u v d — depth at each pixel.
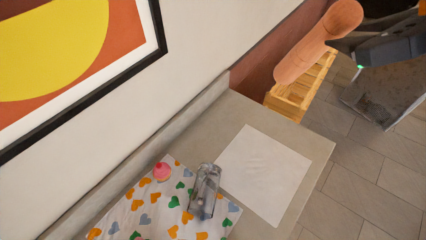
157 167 0.698
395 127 1.946
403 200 1.557
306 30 1.796
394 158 1.760
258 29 1.016
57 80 0.392
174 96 0.737
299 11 1.385
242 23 0.863
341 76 2.381
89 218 0.658
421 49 0.205
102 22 0.405
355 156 1.780
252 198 0.698
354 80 1.933
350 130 1.939
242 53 1.006
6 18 0.297
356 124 1.978
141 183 0.739
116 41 0.447
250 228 0.645
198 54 0.727
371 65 0.227
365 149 1.817
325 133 1.926
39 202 0.509
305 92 1.729
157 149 0.778
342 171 1.703
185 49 0.659
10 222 0.474
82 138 0.516
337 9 0.288
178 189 0.723
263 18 0.999
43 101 0.391
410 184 1.625
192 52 0.695
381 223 1.467
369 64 0.228
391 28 0.232
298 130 0.858
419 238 1.408
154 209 0.685
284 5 1.127
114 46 0.449
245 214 0.670
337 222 1.478
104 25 0.411
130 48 0.483
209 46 0.756
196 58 0.729
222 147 0.819
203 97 0.863
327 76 2.388
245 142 0.829
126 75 0.497
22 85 0.352
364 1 3.005
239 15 0.814
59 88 0.402
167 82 0.669
